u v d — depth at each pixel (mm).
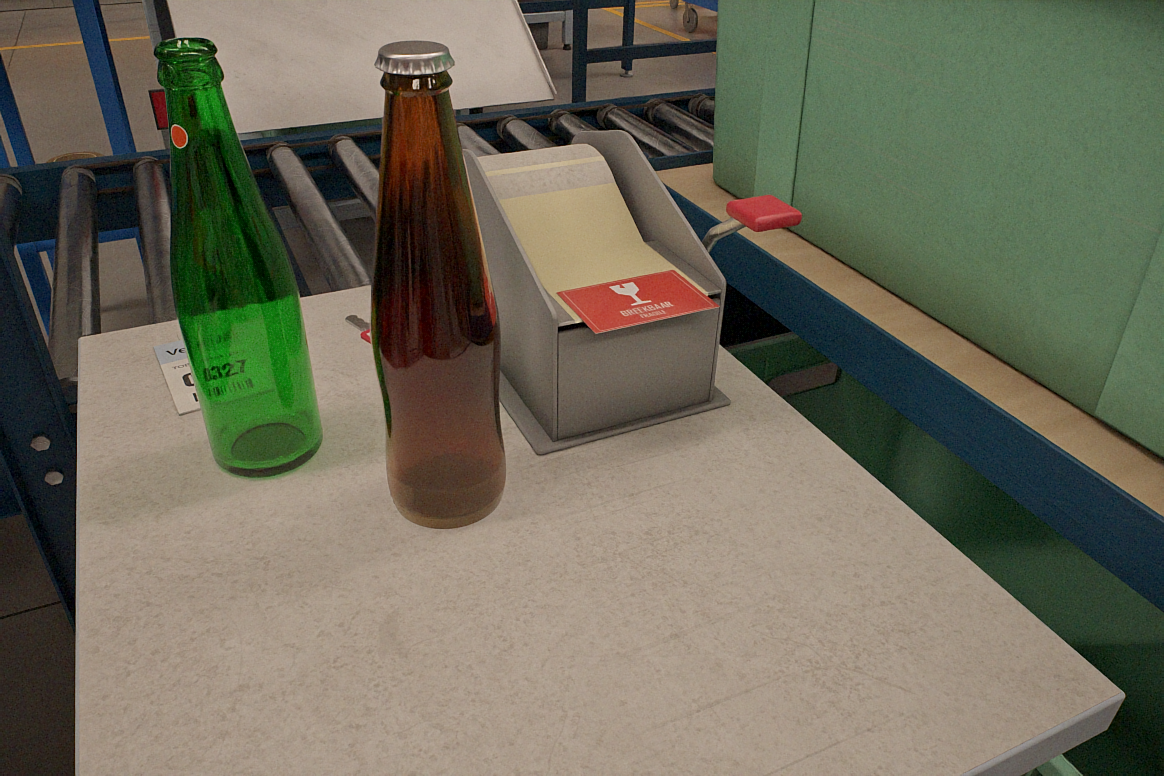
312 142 1433
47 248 1646
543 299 467
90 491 466
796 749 345
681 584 418
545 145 1438
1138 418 474
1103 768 905
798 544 443
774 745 346
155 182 1267
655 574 423
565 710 358
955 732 353
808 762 340
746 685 370
